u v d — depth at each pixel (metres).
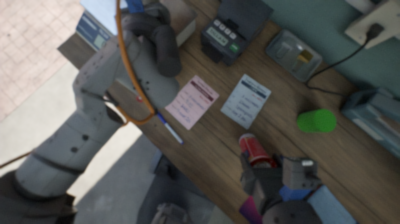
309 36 0.577
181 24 0.506
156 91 0.269
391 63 0.465
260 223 0.501
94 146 0.244
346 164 0.538
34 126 1.395
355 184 0.527
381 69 0.495
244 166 0.381
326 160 0.539
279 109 0.565
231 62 0.546
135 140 1.392
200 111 0.558
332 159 0.540
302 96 0.575
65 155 0.228
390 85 0.511
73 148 0.230
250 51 0.602
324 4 0.471
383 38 0.403
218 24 0.526
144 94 0.268
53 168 0.223
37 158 0.221
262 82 0.581
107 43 0.246
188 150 0.536
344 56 0.543
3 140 1.371
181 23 0.507
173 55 0.235
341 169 0.535
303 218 0.249
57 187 0.232
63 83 1.465
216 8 0.629
